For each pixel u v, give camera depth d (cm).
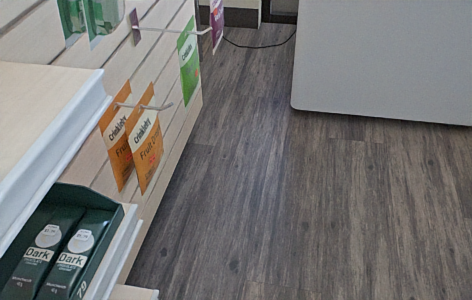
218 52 191.1
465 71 130.0
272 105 160.0
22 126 33.3
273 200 124.4
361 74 137.3
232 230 116.5
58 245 45.4
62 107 35.1
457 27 122.1
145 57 90.0
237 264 108.5
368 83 138.9
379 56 132.2
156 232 116.6
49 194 50.3
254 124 151.6
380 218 118.8
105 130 61.1
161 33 100.0
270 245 112.6
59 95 36.5
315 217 119.4
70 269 42.9
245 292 102.7
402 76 135.0
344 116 154.0
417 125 149.3
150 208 102.2
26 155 30.7
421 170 132.7
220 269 107.5
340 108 147.0
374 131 147.3
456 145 141.1
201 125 151.7
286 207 122.3
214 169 134.6
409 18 123.1
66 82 38.0
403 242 112.7
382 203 122.9
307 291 102.6
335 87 142.1
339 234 115.0
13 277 42.5
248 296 101.9
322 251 111.0
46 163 33.2
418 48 128.3
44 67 40.0
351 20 126.7
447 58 128.5
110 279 47.3
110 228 46.8
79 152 67.7
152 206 103.4
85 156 69.1
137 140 62.4
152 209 103.7
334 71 138.4
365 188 127.4
